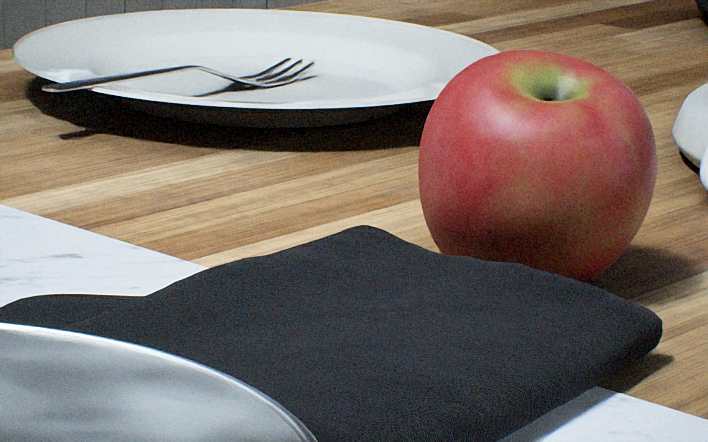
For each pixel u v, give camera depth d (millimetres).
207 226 659
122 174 718
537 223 576
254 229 657
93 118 800
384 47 891
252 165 738
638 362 547
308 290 536
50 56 833
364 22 925
